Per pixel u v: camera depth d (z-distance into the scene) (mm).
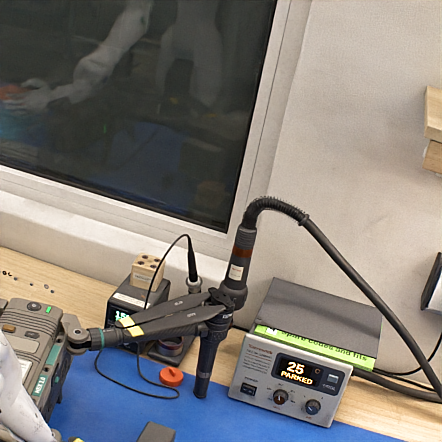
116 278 1439
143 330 985
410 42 1065
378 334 1199
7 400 572
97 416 1095
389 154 1157
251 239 1179
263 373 1154
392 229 1212
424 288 1233
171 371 1200
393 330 1296
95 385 1160
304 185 1228
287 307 1229
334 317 1225
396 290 1259
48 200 1502
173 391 1184
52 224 1440
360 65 1108
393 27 1064
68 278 1435
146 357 1257
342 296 1298
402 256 1227
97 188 1486
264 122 1284
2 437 807
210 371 1152
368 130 1151
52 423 1059
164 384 1194
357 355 1139
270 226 1282
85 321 1317
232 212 1380
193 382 1215
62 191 1481
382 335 1308
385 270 1249
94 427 1071
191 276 1262
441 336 1186
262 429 1136
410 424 1202
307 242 1273
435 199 1164
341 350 1145
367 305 1279
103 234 1442
